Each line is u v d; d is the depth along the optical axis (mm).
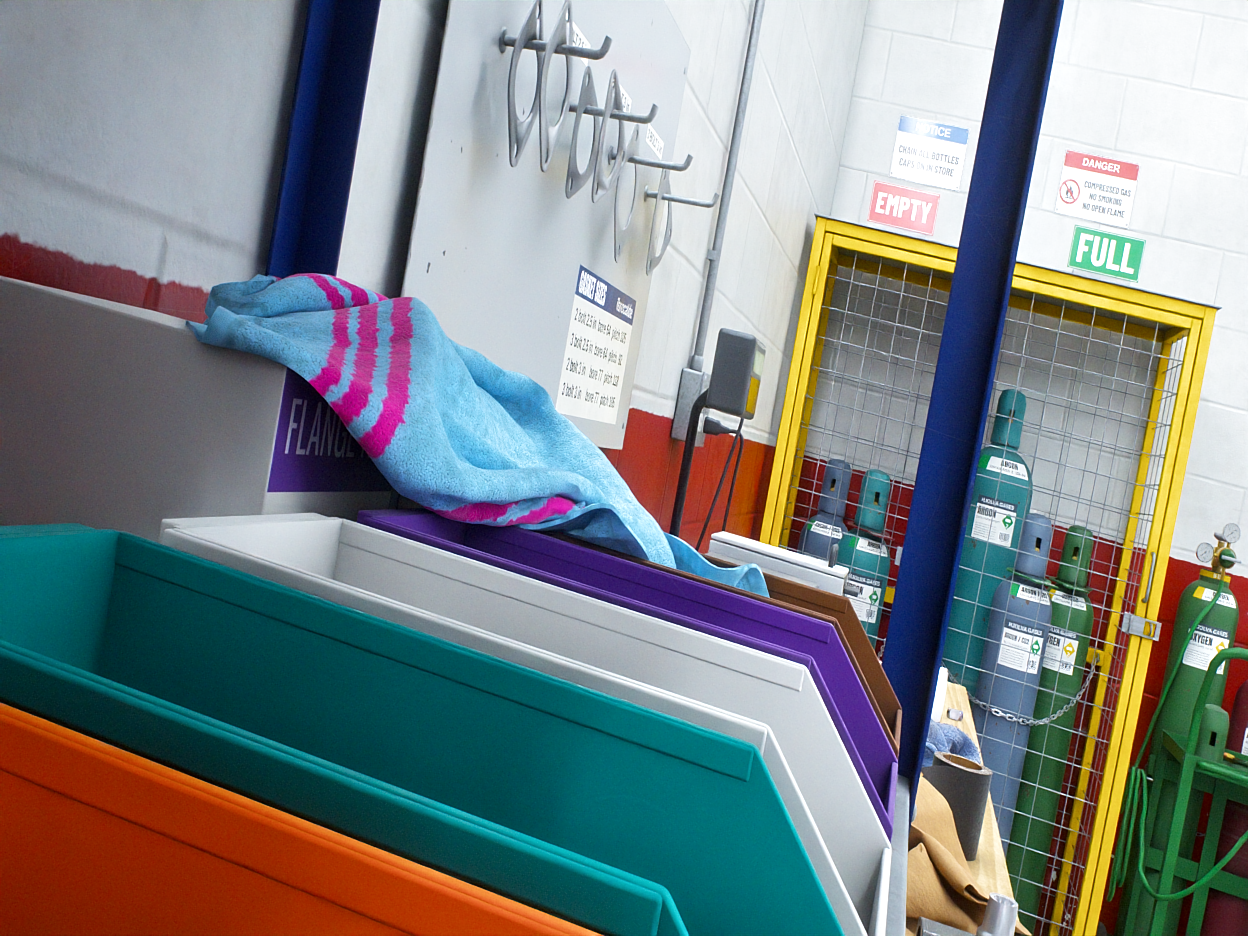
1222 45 3903
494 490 570
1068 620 3437
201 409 521
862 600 3674
